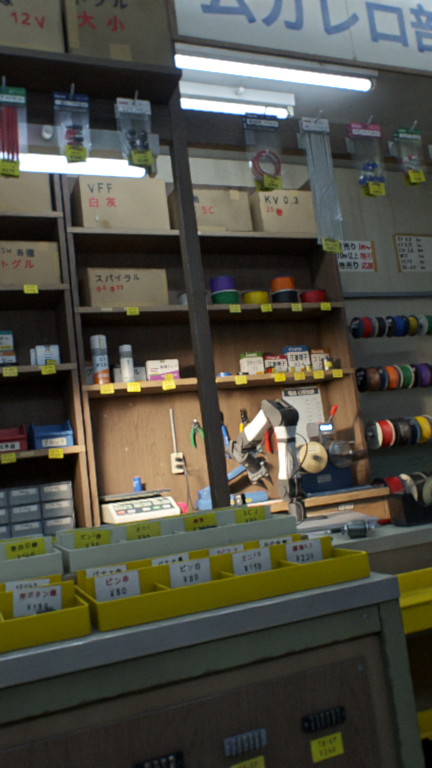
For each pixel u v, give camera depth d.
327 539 1.036
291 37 1.727
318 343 3.265
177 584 0.936
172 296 3.023
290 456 2.322
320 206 1.591
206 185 3.189
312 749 0.850
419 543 1.413
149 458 2.852
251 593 0.874
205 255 3.121
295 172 3.401
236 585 0.869
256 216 3.047
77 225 2.798
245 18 1.683
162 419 2.904
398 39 1.865
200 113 1.603
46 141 1.434
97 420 2.798
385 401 3.358
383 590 0.916
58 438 2.455
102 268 2.699
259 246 3.107
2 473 2.624
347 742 0.870
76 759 0.748
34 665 0.738
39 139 1.428
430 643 1.383
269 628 0.852
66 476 2.712
